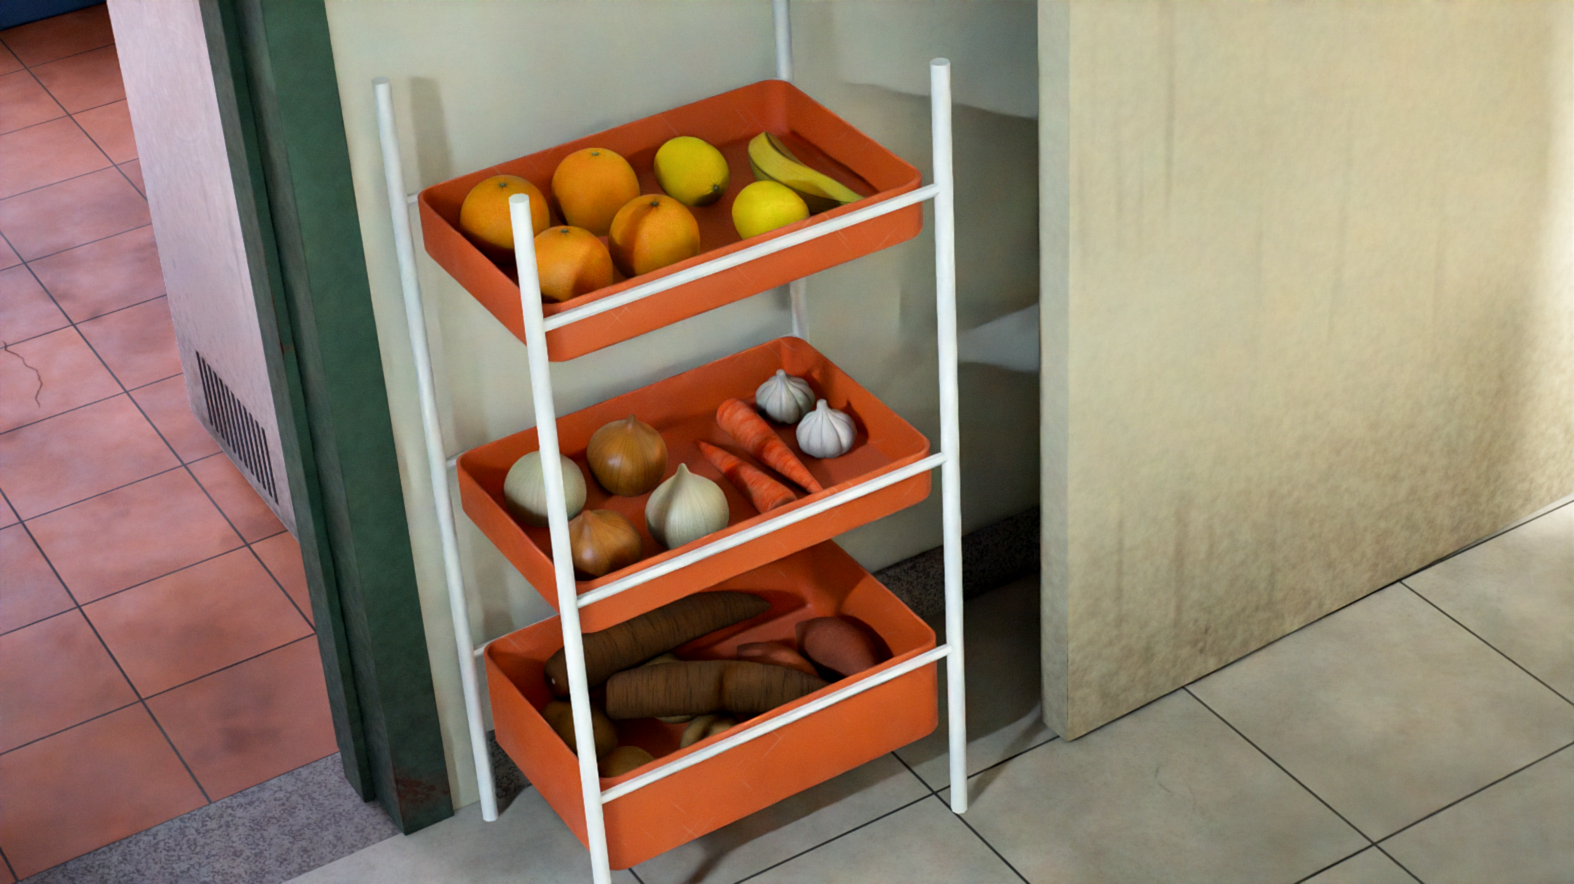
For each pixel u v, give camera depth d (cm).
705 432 256.2
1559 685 277.0
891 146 261.2
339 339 236.9
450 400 247.2
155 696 287.8
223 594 302.4
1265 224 254.6
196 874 264.1
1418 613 288.1
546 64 236.4
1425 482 286.9
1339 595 287.2
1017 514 293.3
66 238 373.6
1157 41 236.2
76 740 282.3
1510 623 285.9
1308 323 264.5
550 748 248.0
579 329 215.9
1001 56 263.4
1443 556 294.8
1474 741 270.5
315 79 224.2
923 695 256.8
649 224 220.9
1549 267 282.5
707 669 255.6
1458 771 266.9
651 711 255.7
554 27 235.1
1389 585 292.5
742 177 240.8
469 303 243.5
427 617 257.1
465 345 245.3
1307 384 268.6
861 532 282.5
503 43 233.1
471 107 234.3
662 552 240.4
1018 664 284.5
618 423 246.5
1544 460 297.5
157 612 300.2
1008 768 270.8
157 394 338.4
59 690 289.5
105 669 292.1
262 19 219.5
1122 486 259.7
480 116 235.2
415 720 261.0
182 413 334.4
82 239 373.1
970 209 270.2
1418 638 284.6
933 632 255.6
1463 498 292.1
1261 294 258.7
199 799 273.4
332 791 273.4
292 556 307.8
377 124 230.2
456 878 261.7
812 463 250.9
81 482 322.7
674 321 220.7
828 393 258.0
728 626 273.3
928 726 259.2
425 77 230.6
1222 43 240.8
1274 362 264.3
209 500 318.1
